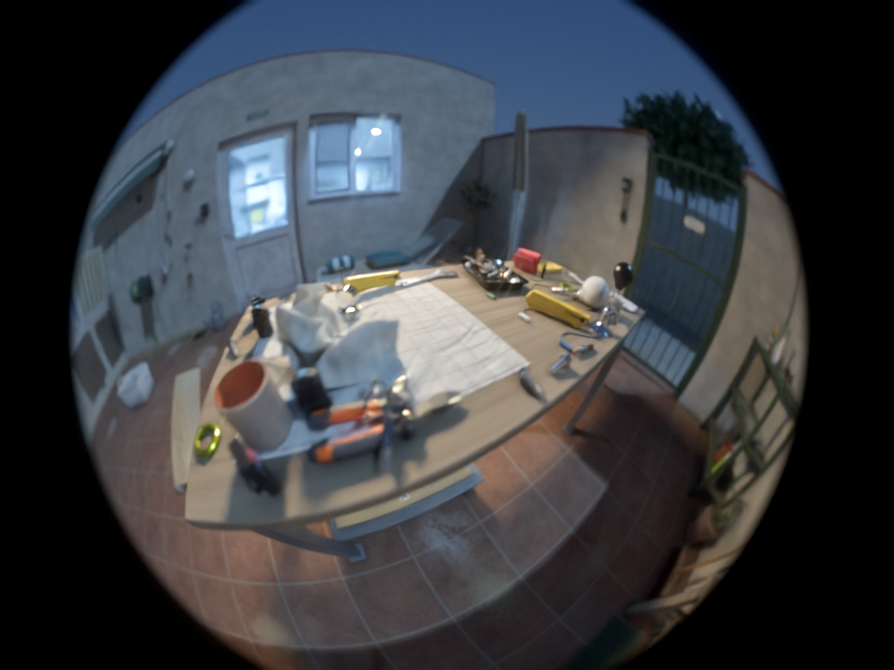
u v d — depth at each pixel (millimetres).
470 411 261
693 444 648
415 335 396
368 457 200
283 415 192
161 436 465
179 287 1258
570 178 1580
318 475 172
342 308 456
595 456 842
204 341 1423
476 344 381
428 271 720
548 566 438
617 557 354
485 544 566
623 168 1059
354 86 1316
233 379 177
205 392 940
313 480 165
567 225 1816
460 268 768
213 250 1431
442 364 333
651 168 830
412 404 233
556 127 1406
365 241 2438
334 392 270
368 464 193
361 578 413
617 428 963
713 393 664
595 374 1391
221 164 1042
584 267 1783
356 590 363
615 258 1455
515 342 392
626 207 1195
